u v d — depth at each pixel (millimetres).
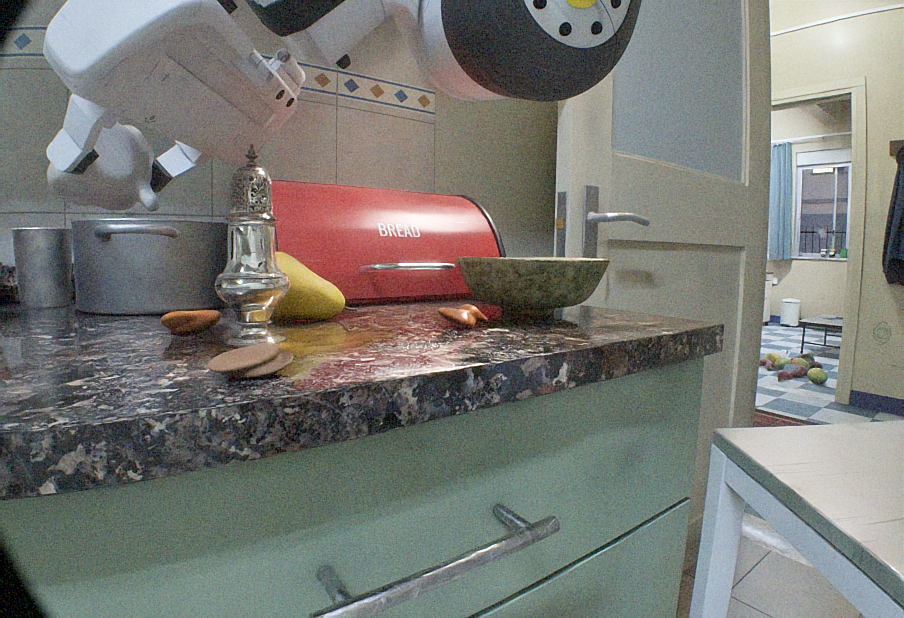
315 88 778
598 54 223
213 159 695
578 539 396
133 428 184
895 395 2660
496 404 303
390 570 287
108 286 445
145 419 187
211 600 223
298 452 247
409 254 629
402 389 261
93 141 219
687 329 442
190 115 256
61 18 167
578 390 378
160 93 221
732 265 1351
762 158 1403
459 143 971
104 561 192
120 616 195
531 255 1119
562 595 392
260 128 337
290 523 246
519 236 1091
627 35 233
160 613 207
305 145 778
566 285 471
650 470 454
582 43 214
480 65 227
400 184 889
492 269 472
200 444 201
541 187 1120
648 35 1040
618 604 447
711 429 1362
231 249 331
